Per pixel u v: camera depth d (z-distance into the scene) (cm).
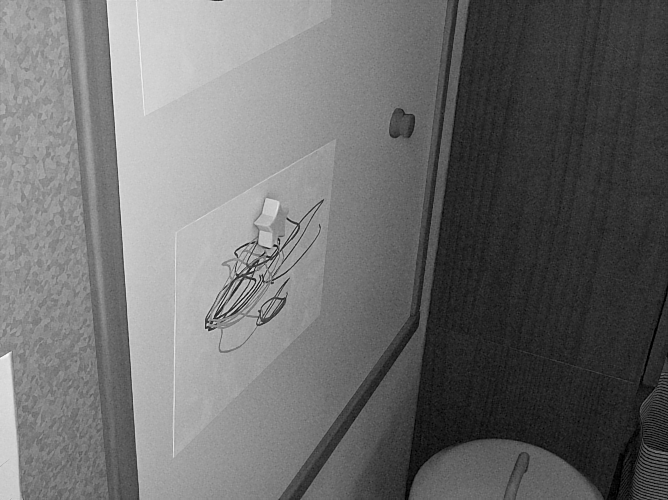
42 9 32.4
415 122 80.9
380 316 86.1
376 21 65.0
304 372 69.4
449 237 104.9
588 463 110.2
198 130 45.0
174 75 41.6
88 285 39.4
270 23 49.3
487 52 93.5
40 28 32.5
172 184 43.9
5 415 36.0
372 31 64.7
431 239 103.1
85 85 34.9
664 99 88.0
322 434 77.9
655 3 84.6
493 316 107.0
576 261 99.3
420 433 119.6
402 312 93.9
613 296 99.3
